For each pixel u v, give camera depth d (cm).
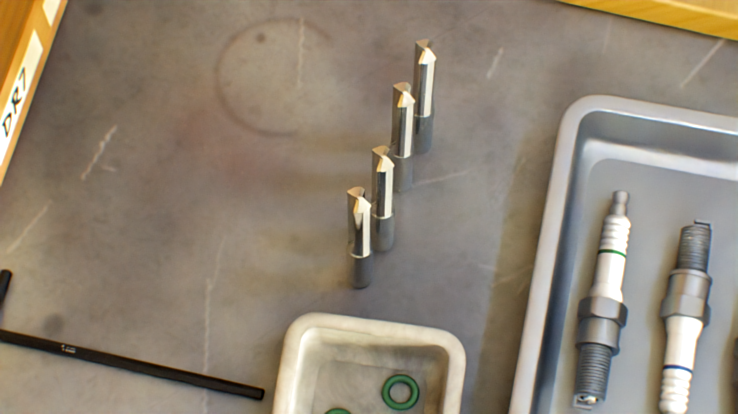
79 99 66.4
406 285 63.7
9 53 62.9
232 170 65.3
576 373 62.1
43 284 63.6
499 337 63.0
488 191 65.1
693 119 63.2
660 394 60.9
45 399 62.0
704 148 64.4
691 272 61.8
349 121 66.1
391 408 61.4
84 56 67.0
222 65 66.9
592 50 67.3
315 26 67.6
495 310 63.3
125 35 67.4
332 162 65.5
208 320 63.1
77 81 66.7
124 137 65.8
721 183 64.8
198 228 64.5
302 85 66.7
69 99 66.4
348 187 65.1
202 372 62.4
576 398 60.8
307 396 61.6
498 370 62.5
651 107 63.3
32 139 65.7
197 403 62.0
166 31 67.5
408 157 61.8
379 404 61.6
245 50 67.2
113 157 65.5
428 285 63.7
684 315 61.3
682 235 63.1
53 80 66.7
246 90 66.6
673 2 66.0
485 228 64.5
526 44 67.4
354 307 63.3
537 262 61.1
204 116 66.1
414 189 65.1
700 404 61.7
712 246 63.9
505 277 63.8
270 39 67.4
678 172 65.0
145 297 63.4
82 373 62.4
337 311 63.3
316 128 66.0
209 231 64.4
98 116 66.1
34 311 63.2
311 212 64.7
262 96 66.5
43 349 62.3
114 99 66.4
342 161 65.5
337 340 61.7
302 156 65.6
